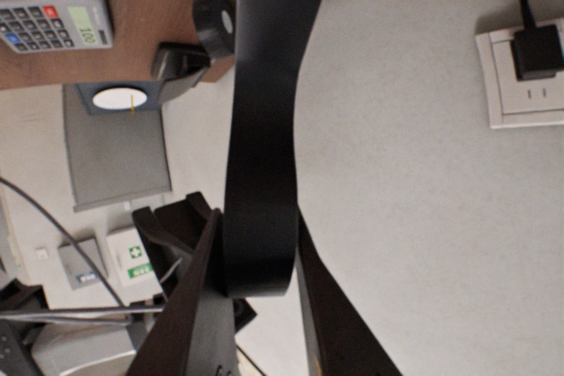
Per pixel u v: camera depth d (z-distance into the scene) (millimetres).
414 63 173
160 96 314
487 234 150
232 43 219
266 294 78
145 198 1492
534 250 115
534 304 112
